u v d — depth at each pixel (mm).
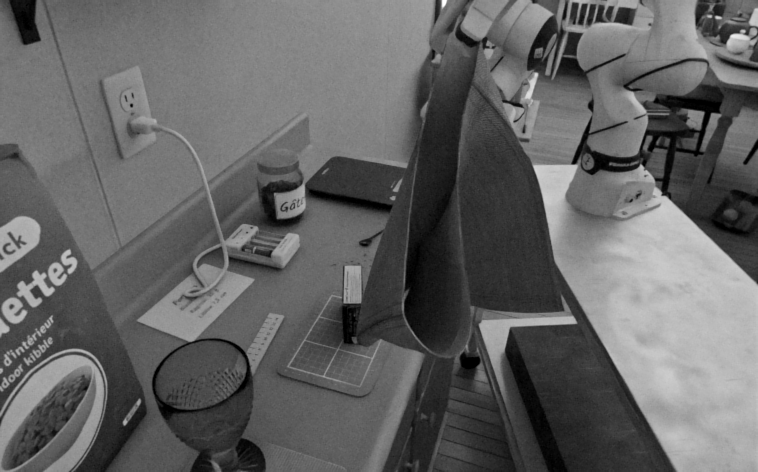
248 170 992
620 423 1225
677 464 654
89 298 487
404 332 375
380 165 1119
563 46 4326
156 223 791
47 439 446
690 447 674
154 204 787
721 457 663
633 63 980
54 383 447
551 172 1324
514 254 478
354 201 1029
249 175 999
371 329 437
